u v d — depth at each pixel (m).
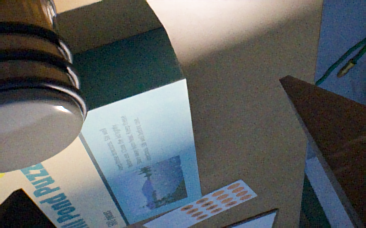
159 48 0.438
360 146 0.060
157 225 0.840
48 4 0.359
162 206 0.631
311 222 3.097
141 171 0.534
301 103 0.074
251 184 0.836
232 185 0.809
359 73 2.518
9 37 0.315
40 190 0.493
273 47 0.533
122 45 0.441
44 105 0.304
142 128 0.464
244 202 0.896
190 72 0.520
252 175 0.806
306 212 3.125
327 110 0.069
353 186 0.055
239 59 0.530
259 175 0.816
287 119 0.685
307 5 0.494
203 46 0.491
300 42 0.543
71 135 0.338
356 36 2.226
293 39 0.534
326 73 2.388
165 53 0.435
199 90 0.553
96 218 0.592
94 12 0.407
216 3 0.447
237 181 0.801
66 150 0.451
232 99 0.592
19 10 0.330
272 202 0.948
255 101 0.615
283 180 0.872
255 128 0.674
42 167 0.460
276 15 0.490
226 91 0.573
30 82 0.299
